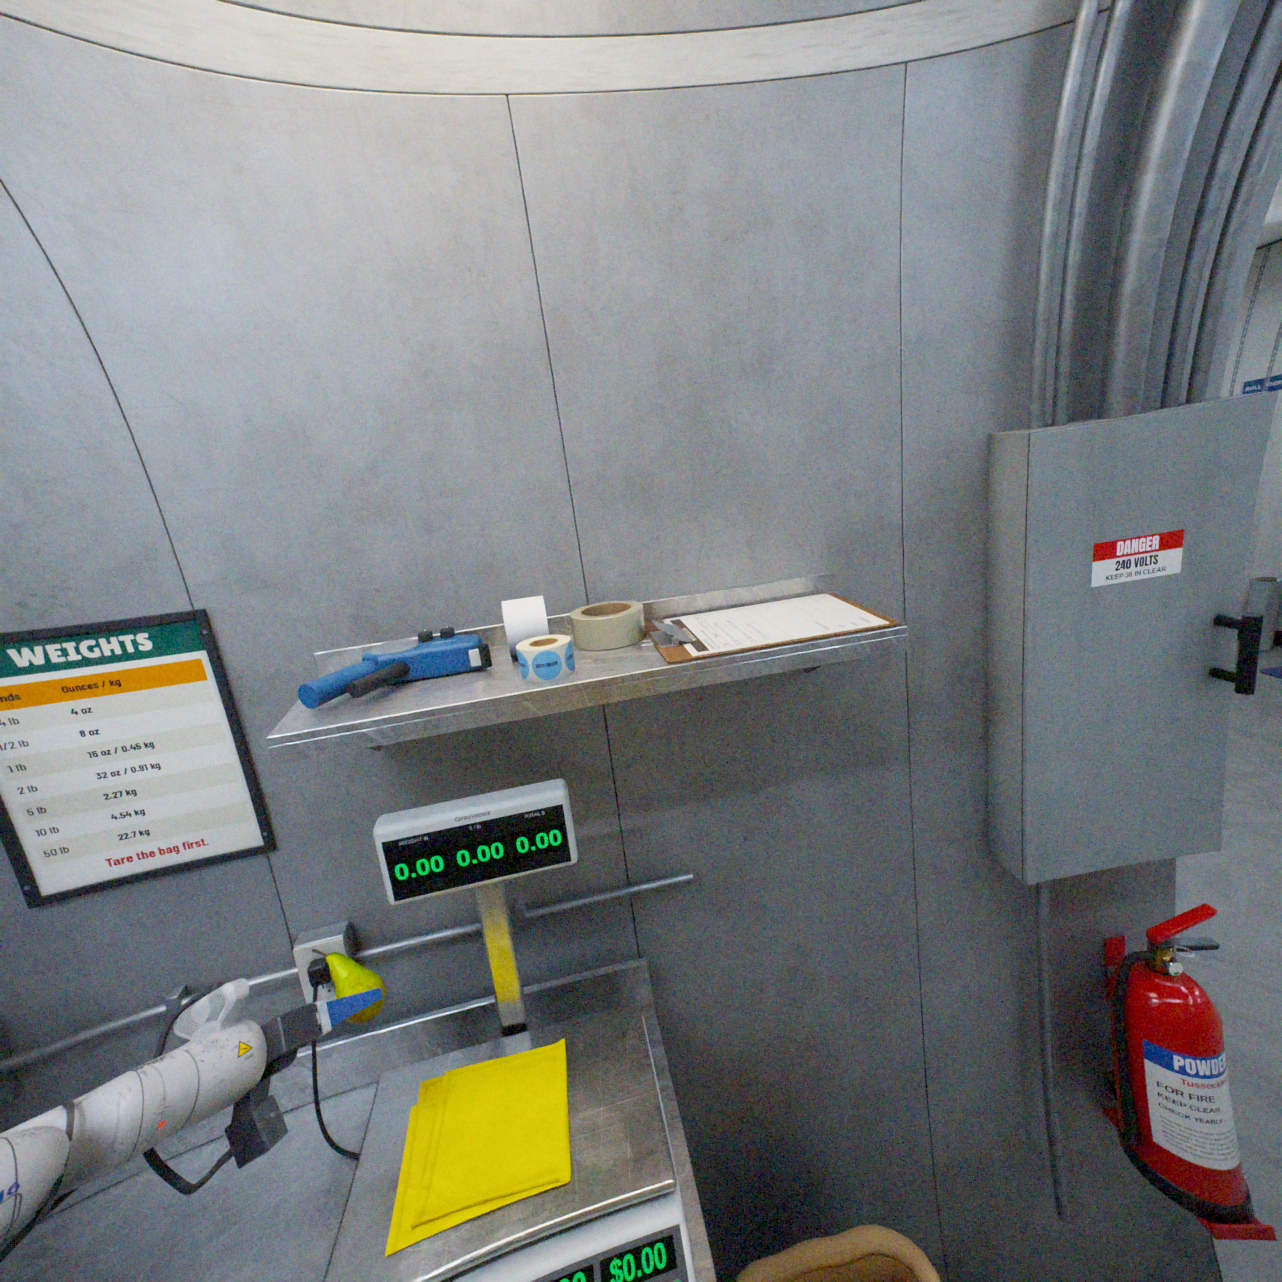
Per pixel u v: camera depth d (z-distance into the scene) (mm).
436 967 1285
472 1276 857
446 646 1029
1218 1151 1469
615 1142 935
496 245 1026
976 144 1117
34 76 926
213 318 989
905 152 1100
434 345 1042
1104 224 1183
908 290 1149
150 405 1000
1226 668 1306
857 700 1314
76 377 982
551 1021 1314
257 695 1115
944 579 1286
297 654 1111
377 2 951
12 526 1011
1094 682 1266
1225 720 1333
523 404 1082
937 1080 1567
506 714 936
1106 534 1199
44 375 978
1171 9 1131
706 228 1072
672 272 1077
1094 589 1220
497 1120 981
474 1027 1287
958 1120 1602
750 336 1120
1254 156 1153
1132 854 1373
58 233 951
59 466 1002
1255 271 4635
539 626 1055
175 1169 1217
